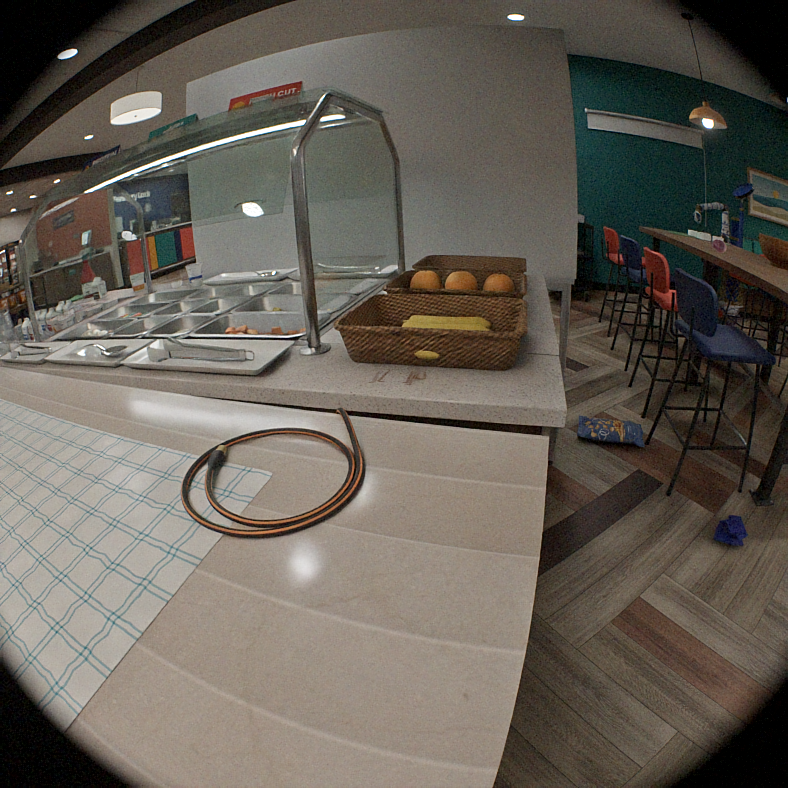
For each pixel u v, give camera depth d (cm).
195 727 16.1
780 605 91.6
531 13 264.2
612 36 279.6
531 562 27.8
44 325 155.6
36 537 28.1
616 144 406.2
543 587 127.8
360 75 133.1
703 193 395.3
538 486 35.4
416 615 24.6
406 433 44.3
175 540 30.3
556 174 136.0
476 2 253.2
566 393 251.0
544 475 36.6
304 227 71.4
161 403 53.1
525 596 25.2
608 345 321.0
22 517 30.2
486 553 29.1
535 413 58.6
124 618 22.4
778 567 107.1
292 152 65.5
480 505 33.8
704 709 70.3
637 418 219.1
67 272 689.1
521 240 150.1
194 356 78.8
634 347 316.0
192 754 14.3
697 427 204.5
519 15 272.0
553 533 150.3
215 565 28.3
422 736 16.8
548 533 150.6
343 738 16.7
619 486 169.9
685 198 407.0
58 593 23.0
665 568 124.8
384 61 128.7
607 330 354.0
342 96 138.4
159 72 319.9
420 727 17.3
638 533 143.2
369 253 165.2
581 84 382.6
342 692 19.5
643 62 331.9
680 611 106.3
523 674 98.9
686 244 231.6
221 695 18.5
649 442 197.2
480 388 64.2
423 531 31.6
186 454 41.7
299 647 22.3
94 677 17.3
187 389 73.5
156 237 799.2
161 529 31.3
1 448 42.0
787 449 129.1
